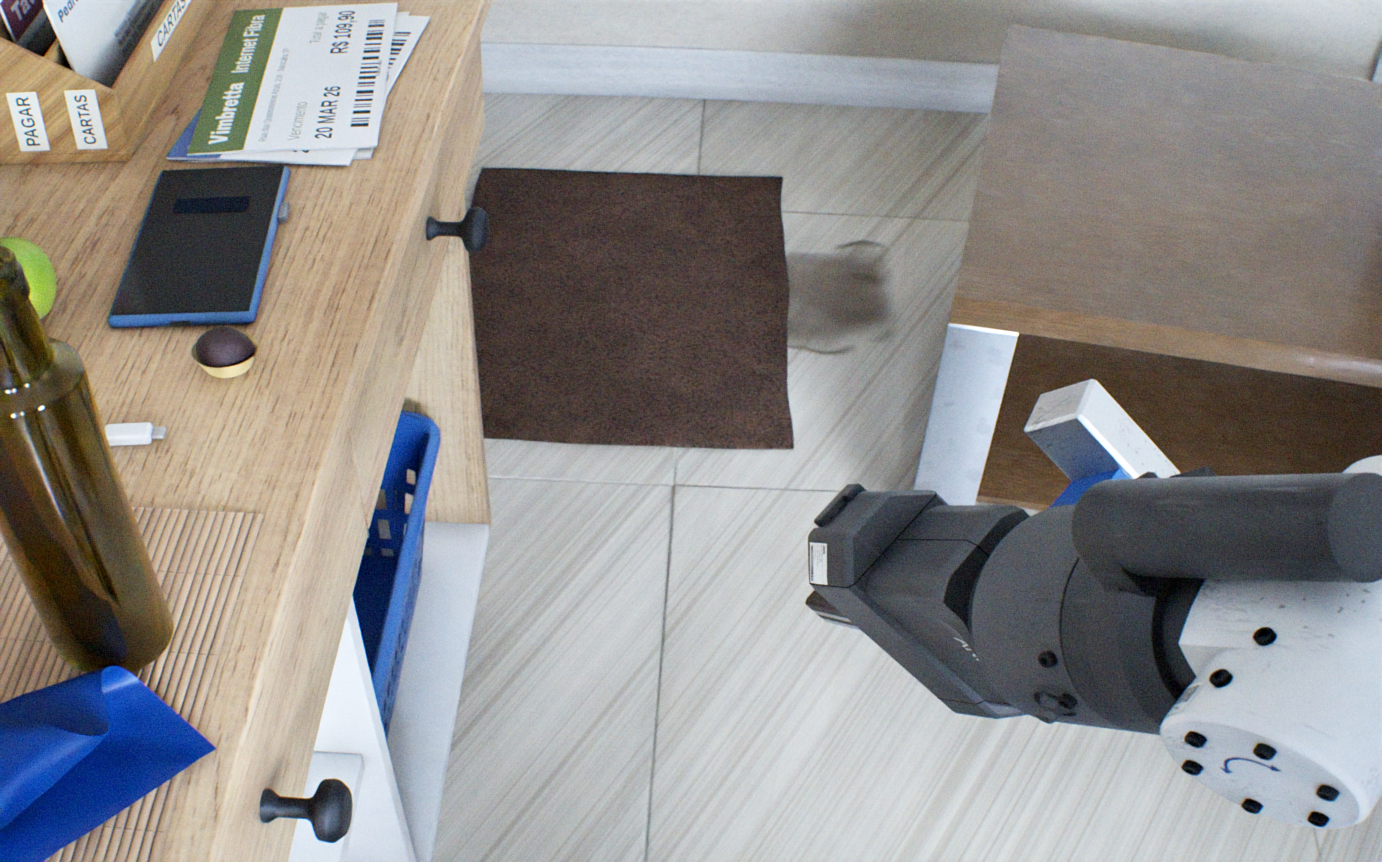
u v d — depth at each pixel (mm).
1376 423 1716
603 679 1616
